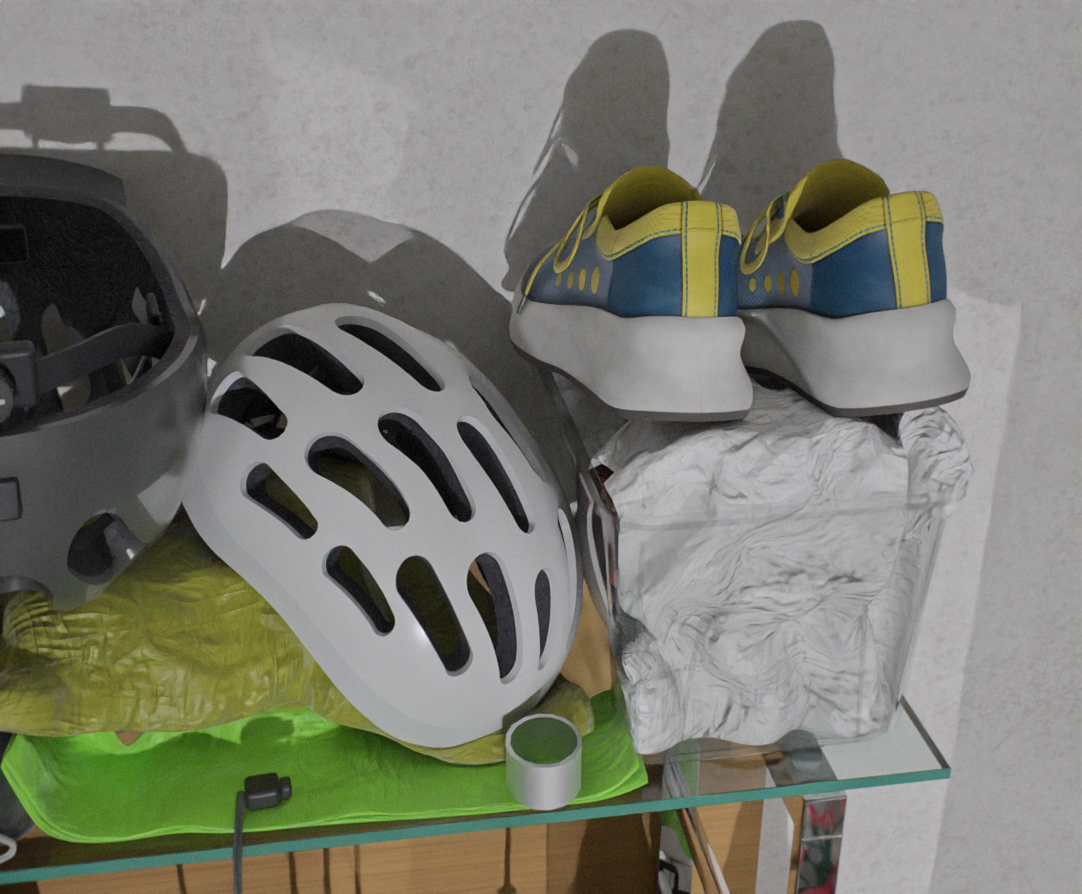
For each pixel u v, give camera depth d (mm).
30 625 681
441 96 841
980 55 887
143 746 726
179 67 810
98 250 778
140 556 721
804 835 731
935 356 654
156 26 798
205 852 672
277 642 708
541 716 716
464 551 678
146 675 681
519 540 699
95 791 698
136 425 596
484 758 718
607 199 705
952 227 933
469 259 886
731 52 860
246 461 698
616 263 673
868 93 885
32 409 774
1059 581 1070
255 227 855
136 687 680
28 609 686
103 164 825
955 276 948
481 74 840
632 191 710
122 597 692
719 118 876
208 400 736
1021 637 1086
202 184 839
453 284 891
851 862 1154
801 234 696
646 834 1075
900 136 900
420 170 858
